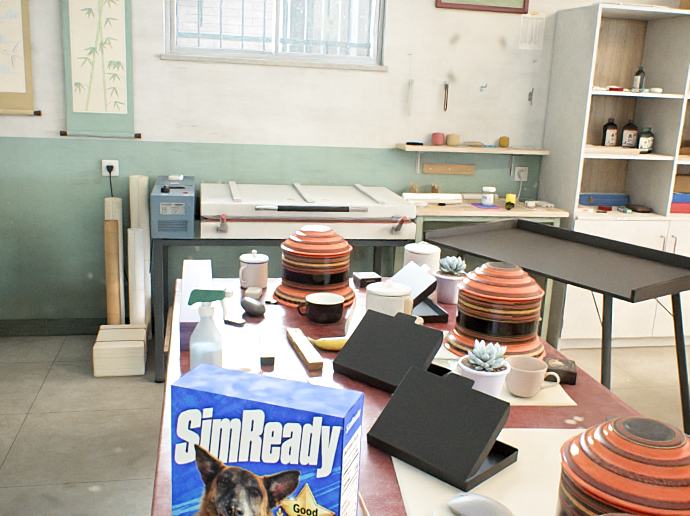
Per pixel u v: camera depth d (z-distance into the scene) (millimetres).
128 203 3990
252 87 3974
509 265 1852
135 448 2898
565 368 1695
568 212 4089
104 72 3791
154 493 1170
